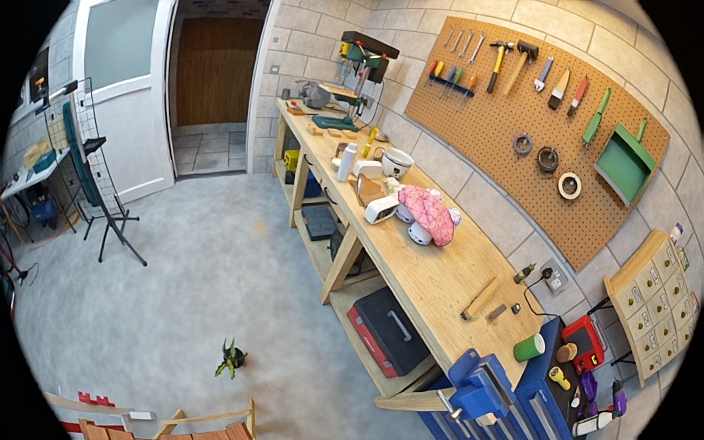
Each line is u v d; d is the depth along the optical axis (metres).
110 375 0.315
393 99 1.351
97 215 0.886
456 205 1.064
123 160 0.953
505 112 0.717
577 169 0.481
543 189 0.638
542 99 0.539
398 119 1.351
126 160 0.980
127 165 1.011
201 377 0.690
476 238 0.883
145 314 0.746
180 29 1.127
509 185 0.782
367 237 0.663
